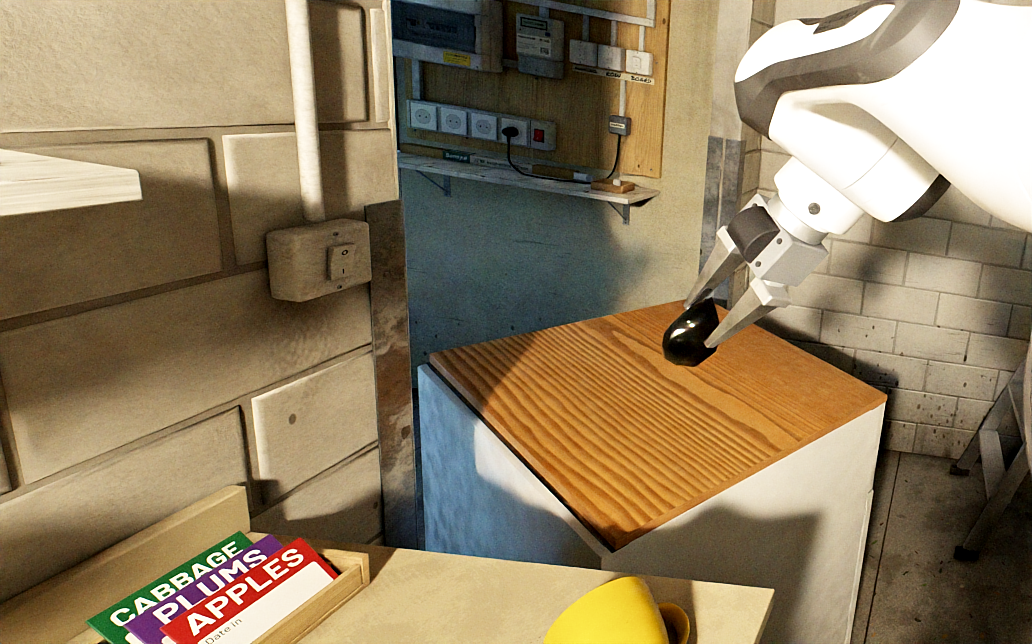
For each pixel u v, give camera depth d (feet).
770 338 4.995
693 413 3.769
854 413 4.125
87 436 1.641
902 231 7.101
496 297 7.059
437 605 1.908
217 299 1.886
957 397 7.666
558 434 3.348
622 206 6.874
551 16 6.306
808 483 3.880
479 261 6.948
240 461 2.031
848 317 7.327
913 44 0.827
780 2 6.434
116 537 1.739
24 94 1.431
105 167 1.113
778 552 3.800
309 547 1.849
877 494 6.918
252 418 2.054
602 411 3.623
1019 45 0.722
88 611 1.656
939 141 0.837
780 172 1.721
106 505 1.705
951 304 7.345
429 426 3.838
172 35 1.676
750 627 2.029
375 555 2.039
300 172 2.035
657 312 5.094
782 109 1.250
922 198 1.442
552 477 3.037
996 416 7.357
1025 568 6.209
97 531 1.695
